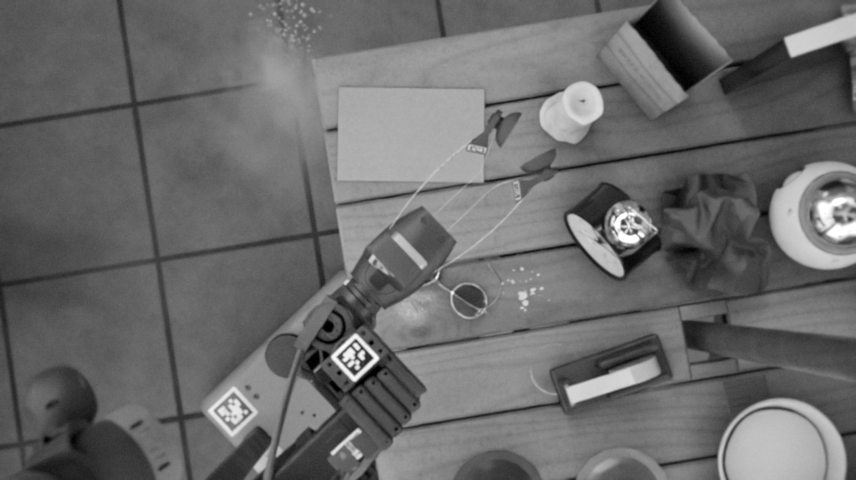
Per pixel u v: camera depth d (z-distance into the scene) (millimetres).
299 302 1952
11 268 1954
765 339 1016
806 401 1219
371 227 1230
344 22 1985
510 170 1235
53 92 1975
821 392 1220
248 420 1779
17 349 1945
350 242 1229
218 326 1949
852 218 1113
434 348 1222
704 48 1123
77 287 1952
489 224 1231
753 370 1241
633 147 1237
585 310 1225
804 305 1226
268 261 1957
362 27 1985
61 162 1967
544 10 1988
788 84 1242
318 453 923
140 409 653
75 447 627
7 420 1937
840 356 844
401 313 1224
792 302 1226
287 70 1978
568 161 1236
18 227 1959
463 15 1987
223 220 1961
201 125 1972
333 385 980
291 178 1967
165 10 1986
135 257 1956
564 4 1989
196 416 1941
